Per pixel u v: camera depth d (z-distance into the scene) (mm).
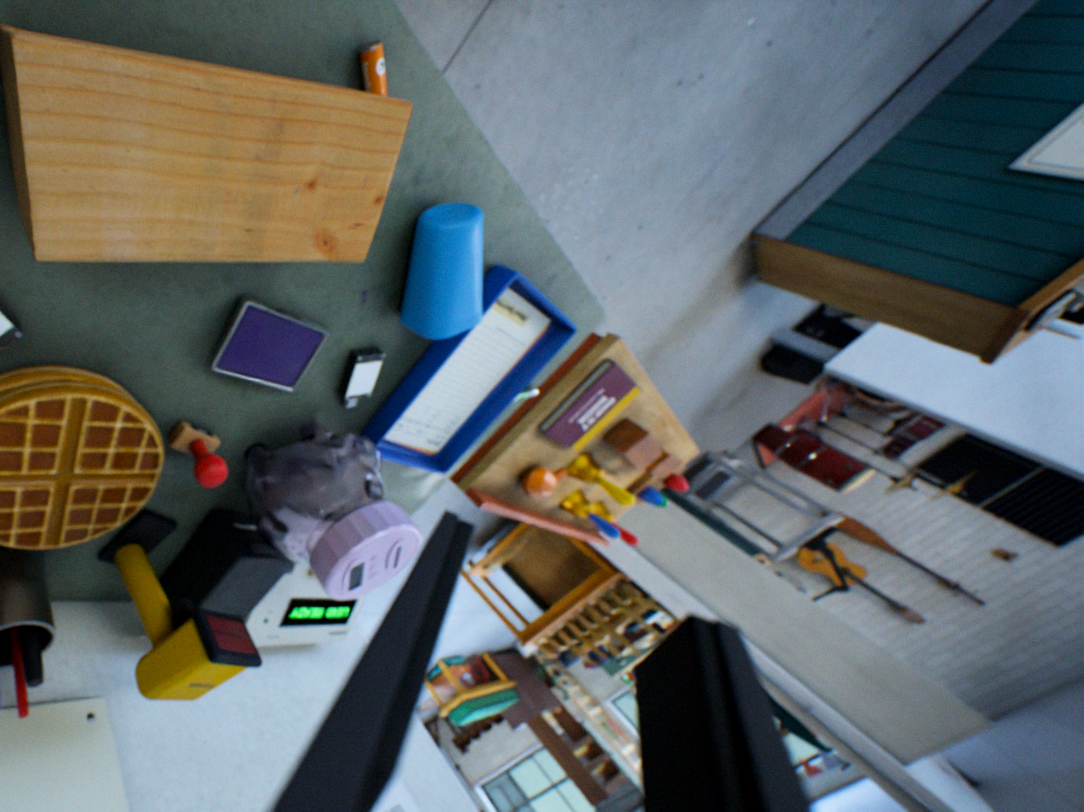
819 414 5166
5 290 325
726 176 1996
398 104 260
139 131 219
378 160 274
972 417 2607
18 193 271
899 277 1984
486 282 493
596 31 1358
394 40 322
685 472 4564
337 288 434
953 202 1905
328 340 470
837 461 4238
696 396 3434
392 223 414
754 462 5412
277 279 404
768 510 5714
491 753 7311
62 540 443
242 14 281
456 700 5122
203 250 267
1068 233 1705
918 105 2023
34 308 340
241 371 437
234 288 393
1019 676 4358
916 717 2001
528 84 1379
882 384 2857
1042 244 1739
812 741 2255
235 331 406
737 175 2021
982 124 1892
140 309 372
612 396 854
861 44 1815
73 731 451
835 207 2142
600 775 5784
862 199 2086
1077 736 3362
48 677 491
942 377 2706
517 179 1579
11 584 429
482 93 1341
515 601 5132
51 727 443
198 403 456
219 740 543
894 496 5067
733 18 1513
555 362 661
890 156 2053
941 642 4685
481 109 1371
